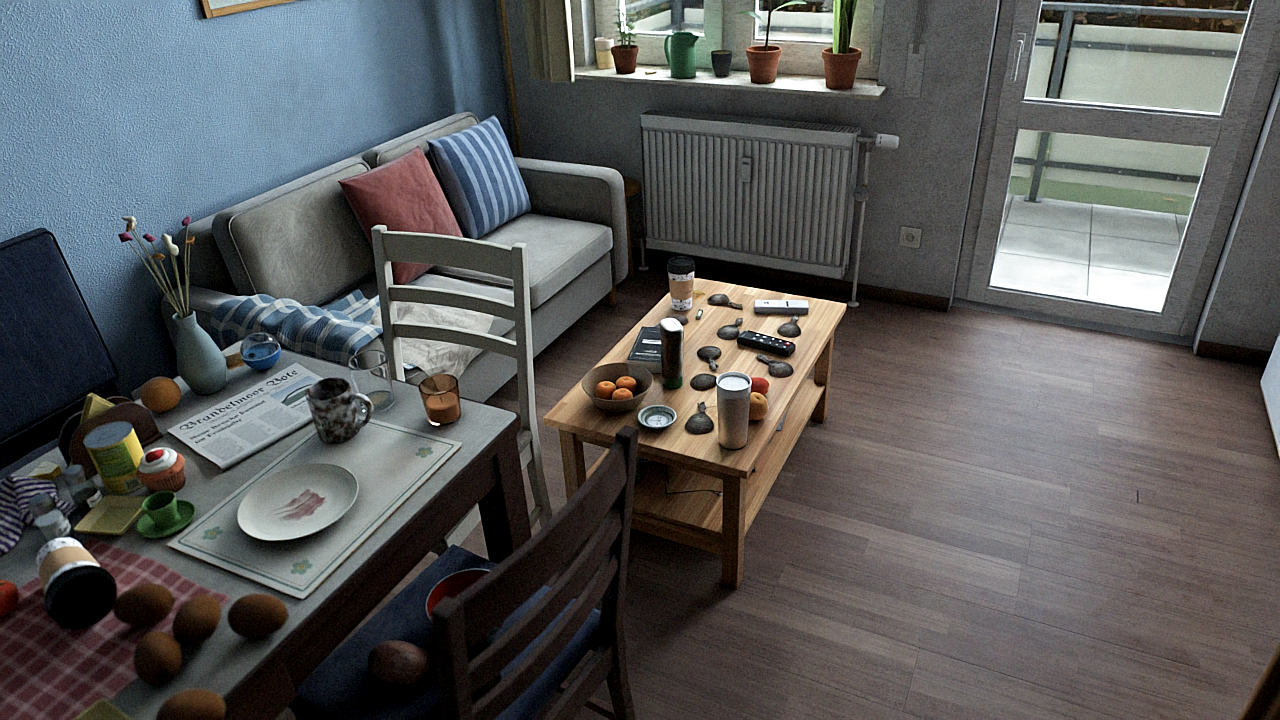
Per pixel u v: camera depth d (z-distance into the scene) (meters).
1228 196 2.808
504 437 1.499
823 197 3.241
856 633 1.987
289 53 2.699
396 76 3.161
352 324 2.172
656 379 2.226
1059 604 2.033
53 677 1.054
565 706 1.363
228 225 2.336
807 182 3.241
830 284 3.536
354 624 1.253
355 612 1.250
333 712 1.316
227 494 1.371
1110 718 1.754
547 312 2.957
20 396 2.013
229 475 1.415
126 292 2.359
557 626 1.204
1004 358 3.039
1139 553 2.167
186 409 1.601
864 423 2.726
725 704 1.833
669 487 2.250
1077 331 3.189
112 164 2.247
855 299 3.491
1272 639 1.905
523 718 1.312
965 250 3.318
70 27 2.072
